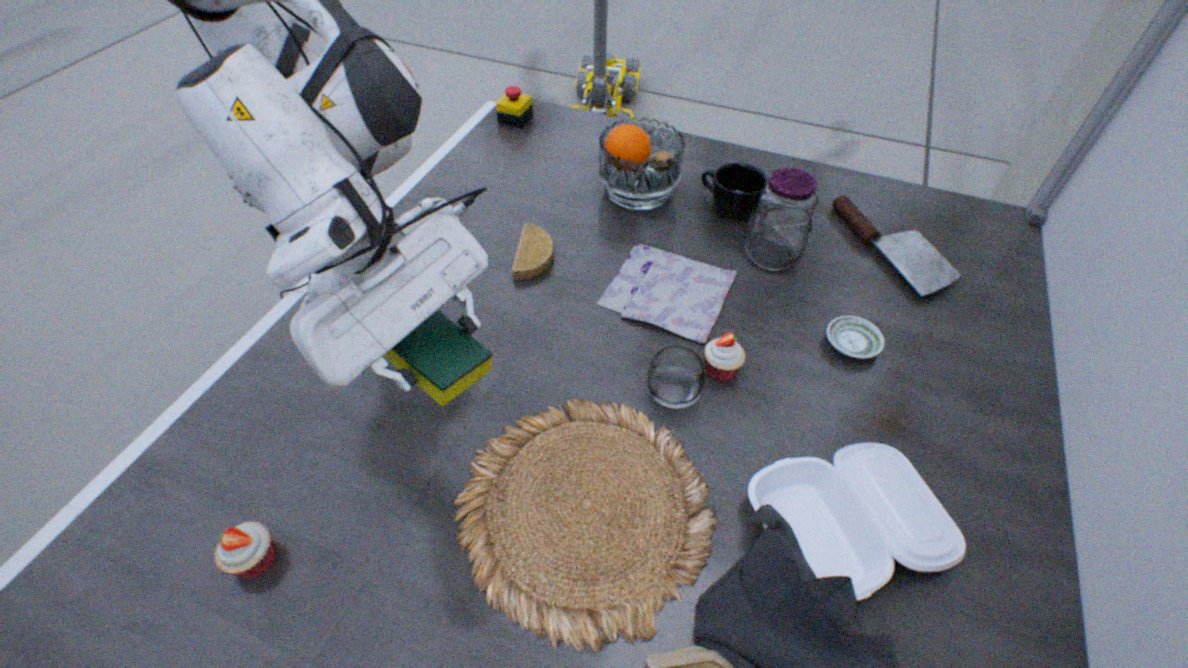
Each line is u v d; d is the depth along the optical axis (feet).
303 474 3.009
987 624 2.590
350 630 2.548
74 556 2.741
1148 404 2.624
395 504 2.911
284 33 2.666
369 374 3.411
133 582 2.669
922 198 4.512
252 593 2.642
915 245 4.071
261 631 2.544
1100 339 3.136
